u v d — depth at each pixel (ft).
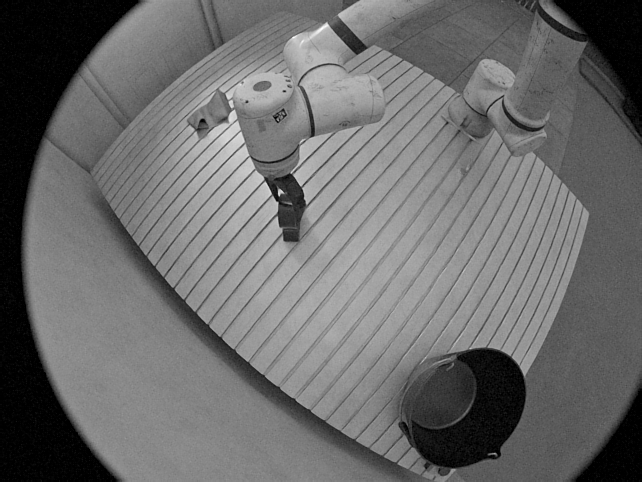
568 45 1.059
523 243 3.029
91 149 3.469
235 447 1.469
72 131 2.800
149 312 2.256
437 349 2.702
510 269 2.943
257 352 2.624
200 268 2.727
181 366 1.936
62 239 1.551
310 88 1.392
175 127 3.093
